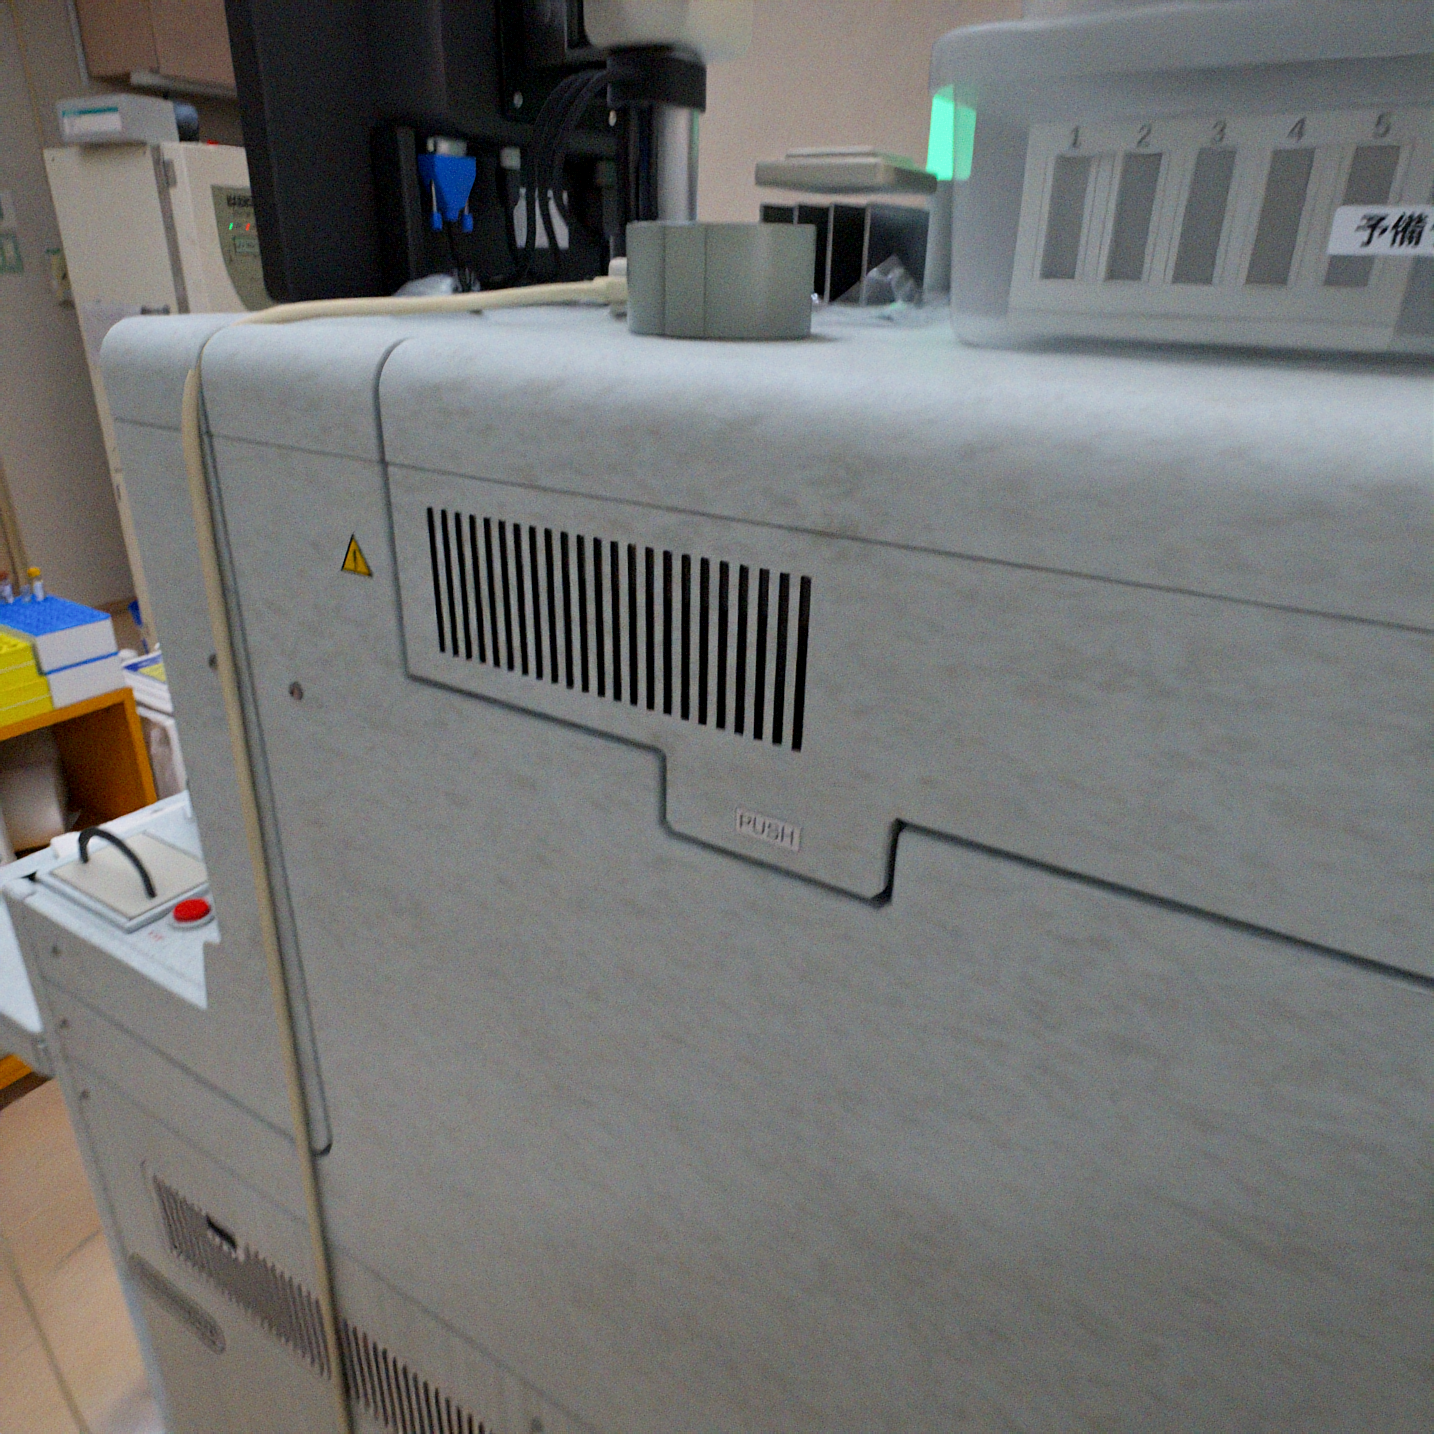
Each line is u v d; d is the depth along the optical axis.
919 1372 0.366
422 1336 0.575
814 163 0.585
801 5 2.022
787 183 0.597
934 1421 0.371
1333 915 0.239
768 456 0.278
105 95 3.722
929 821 0.289
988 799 0.277
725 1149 0.383
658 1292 0.437
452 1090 0.472
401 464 0.355
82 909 0.674
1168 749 0.247
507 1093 0.449
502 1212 0.484
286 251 0.542
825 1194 0.362
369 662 0.401
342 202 0.563
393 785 0.419
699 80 0.565
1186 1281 0.294
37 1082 1.838
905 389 0.262
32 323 3.692
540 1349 0.508
